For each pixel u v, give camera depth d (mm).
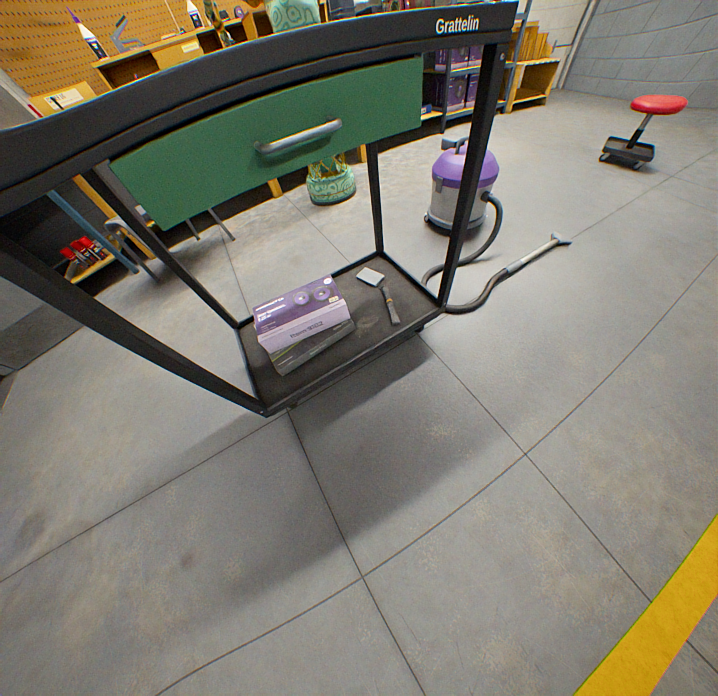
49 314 1235
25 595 630
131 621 570
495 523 617
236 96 197
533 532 589
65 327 1345
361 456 769
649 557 499
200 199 244
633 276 988
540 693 411
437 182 1080
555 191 1439
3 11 956
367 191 1733
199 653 522
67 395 1109
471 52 1883
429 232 1349
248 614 570
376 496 701
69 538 716
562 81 3007
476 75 2065
